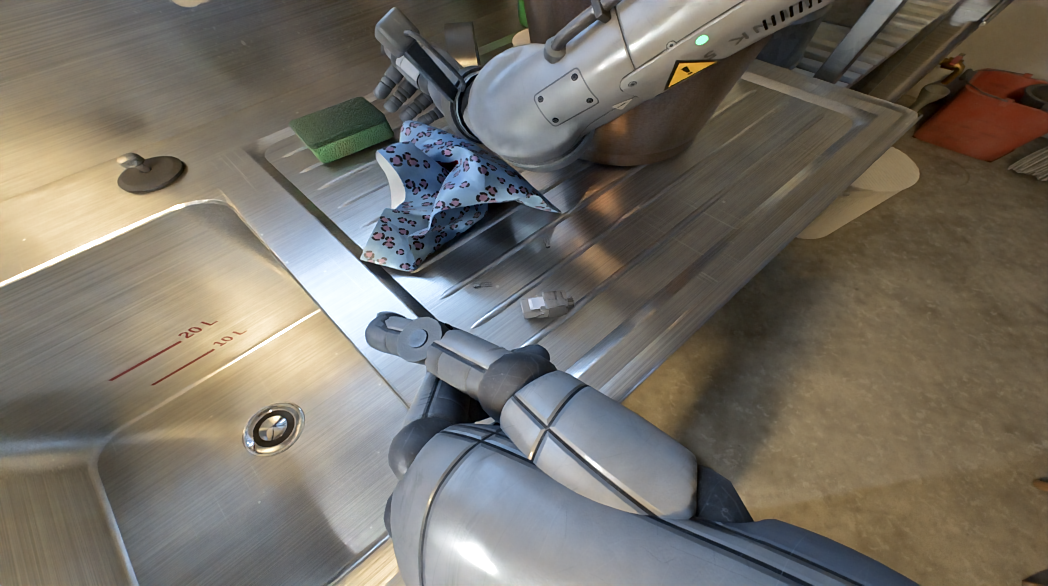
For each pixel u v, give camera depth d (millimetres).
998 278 1243
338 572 416
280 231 336
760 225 319
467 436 72
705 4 134
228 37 392
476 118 218
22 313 339
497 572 53
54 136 362
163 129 414
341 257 316
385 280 303
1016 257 1286
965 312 1179
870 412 1024
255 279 482
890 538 869
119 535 443
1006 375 1066
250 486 468
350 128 374
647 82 172
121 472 482
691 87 277
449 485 64
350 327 279
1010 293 1210
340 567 419
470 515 59
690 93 283
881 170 1105
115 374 448
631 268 306
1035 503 896
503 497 59
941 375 1073
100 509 455
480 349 92
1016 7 1427
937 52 976
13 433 417
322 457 483
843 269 1285
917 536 869
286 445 492
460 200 250
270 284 504
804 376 1085
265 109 447
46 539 394
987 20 888
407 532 67
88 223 350
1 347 348
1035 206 1410
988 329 1145
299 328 590
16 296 327
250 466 480
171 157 393
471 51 359
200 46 383
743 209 338
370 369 548
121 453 495
